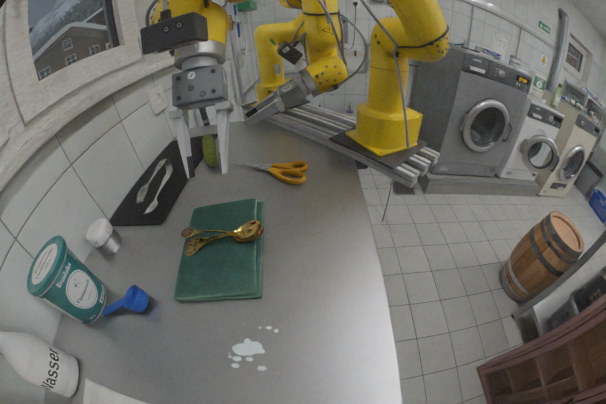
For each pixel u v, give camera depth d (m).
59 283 0.173
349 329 0.254
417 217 1.596
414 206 1.677
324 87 0.461
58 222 0.255
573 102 1.028
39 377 0.088
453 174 1.728
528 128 1.266
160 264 0.322
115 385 0.178
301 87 0.460
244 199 0.407
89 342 0.211
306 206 0.404
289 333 0.253
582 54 0.914
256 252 0.328
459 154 1.543
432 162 0.478
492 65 0.971
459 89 1.157
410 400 0.795
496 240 1.403
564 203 1.678
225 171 0.304
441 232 1.487
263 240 0.354
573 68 1.161
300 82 0.455
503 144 1.423
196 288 0.283
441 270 1.278
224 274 0.299
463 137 1.406
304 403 0.195
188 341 0.240
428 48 0.247
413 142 0.475
